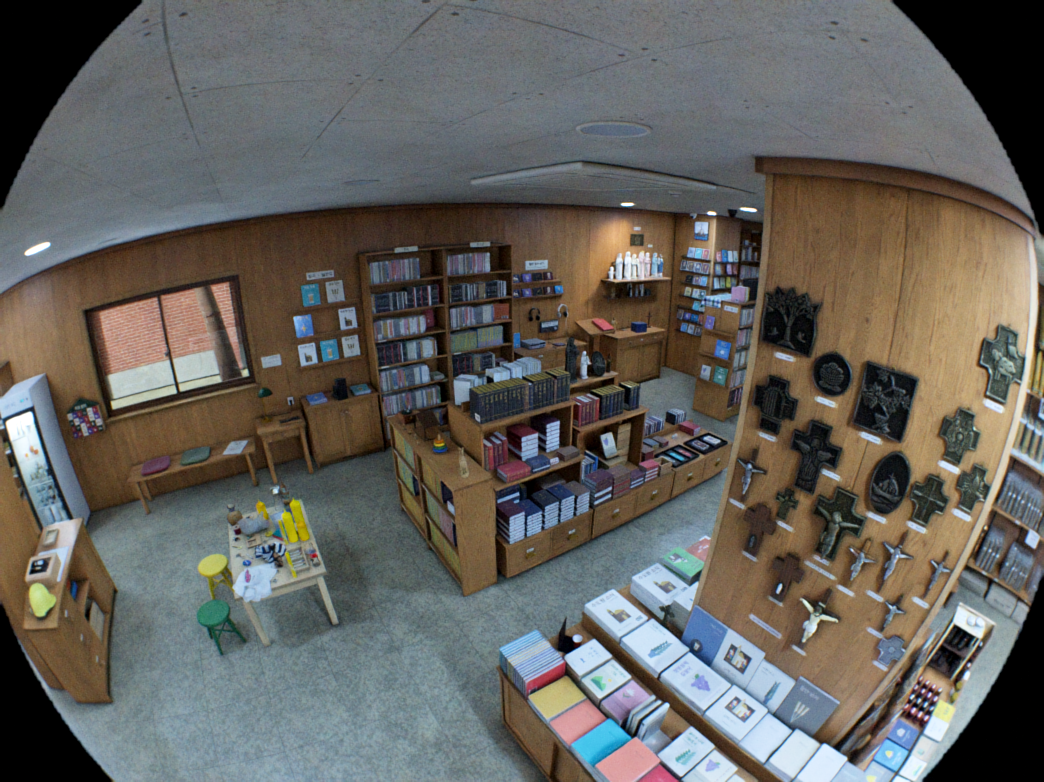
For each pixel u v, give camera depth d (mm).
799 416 1313
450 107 823
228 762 1717
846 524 1191
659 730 1619
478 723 2212
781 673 1473
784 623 1462
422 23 409
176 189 1271
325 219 4359
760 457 1471
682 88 640
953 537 881
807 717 1341
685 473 4150
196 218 2704
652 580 2219
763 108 672
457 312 5272
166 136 623
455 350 5419
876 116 516
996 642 1708
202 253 3768
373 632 2815
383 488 4506
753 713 1492
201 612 2450
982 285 715
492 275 5653
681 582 2188
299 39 393
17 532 1828
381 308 4756
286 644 2636
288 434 4467
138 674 2082
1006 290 643
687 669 1751
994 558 2241
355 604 3046
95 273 3144
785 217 1192
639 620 2044
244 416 4532
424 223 4970
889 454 1052
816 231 1119
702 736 1481
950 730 1262
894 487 1048
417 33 437
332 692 2333
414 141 1173
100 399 3519
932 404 922
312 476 4690
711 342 5774
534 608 3059
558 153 1474
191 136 685
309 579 2604
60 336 3060
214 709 2038
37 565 1765
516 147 1353
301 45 412
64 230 1197
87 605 2251
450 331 5595
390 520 4014
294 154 1138
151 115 477
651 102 753
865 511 1150
